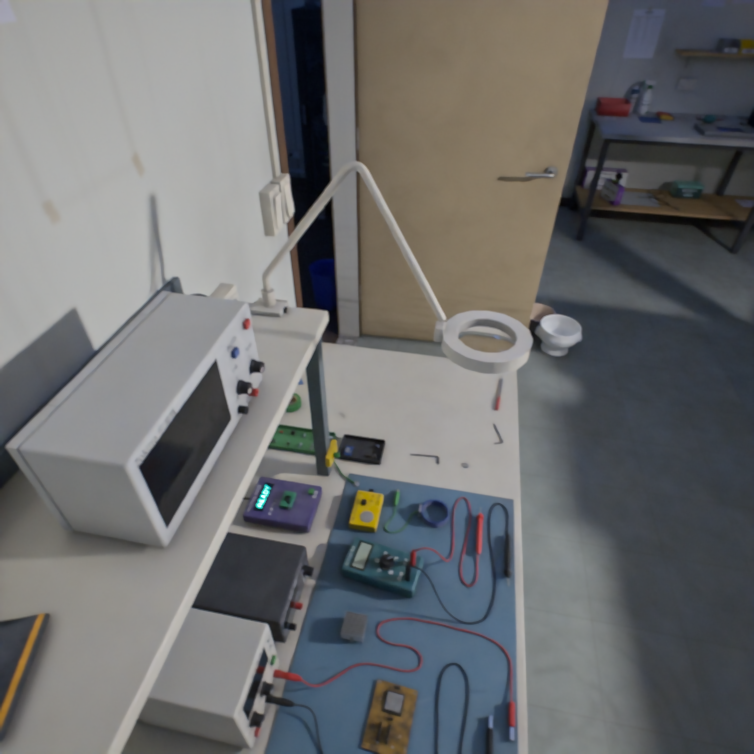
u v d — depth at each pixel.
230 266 1.203
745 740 1.449
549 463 2.234
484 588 0.986
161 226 0.912
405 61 2.042
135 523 0.535
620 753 1.424
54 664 0.475
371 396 1.414
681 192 4.078
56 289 0.693
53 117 0.652
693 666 1.599
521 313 2.706
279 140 1.381
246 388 0.687
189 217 1.000
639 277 3.531
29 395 0.672
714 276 3.549
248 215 1.265
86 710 0.446
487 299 2.684
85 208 0.727
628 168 4.229
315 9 3.351
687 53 3.527
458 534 1.077
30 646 0.478
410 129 2.203
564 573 1.837
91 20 0.693
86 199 0.726
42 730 0.435
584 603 1.752
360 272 2.701
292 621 0.926
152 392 0.547
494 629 0.926
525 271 2.546
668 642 1.655
